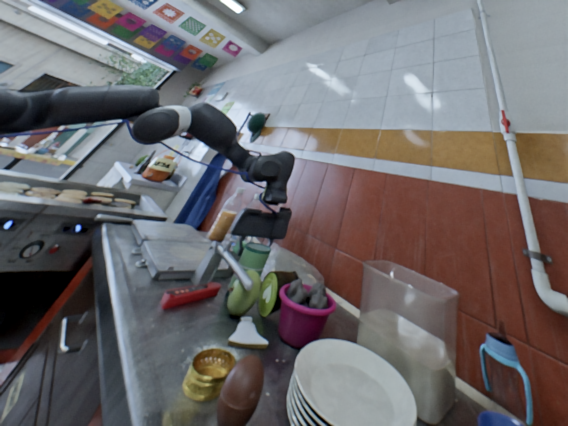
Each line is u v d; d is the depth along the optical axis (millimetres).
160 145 3352
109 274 559
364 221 873
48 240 784
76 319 564
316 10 2644
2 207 716
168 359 374
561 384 442
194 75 4846
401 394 373
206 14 2963
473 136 848
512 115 824
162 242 756
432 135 946
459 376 516
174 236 838
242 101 2559
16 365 601
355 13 2362
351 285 757
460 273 626
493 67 946
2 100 469
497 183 711
